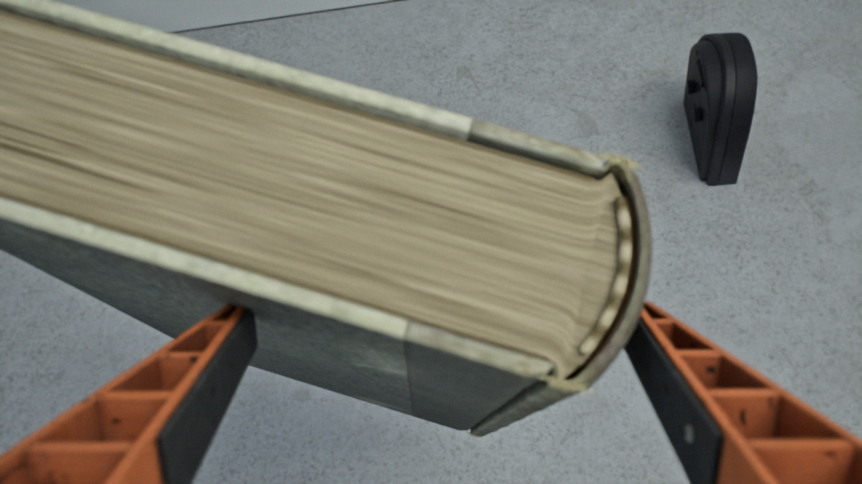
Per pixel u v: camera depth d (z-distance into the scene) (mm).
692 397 105
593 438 452
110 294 193
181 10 638
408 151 131
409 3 658
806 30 609
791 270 500
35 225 121
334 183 129
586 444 450
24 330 517
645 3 638
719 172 522
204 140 131
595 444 450
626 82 594
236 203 127
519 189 129
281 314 133
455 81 607
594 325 122
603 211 128
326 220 126
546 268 125
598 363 117
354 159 130
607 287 124
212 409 116
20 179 127
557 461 447
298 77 132
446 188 129
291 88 134
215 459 461
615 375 471
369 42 636
